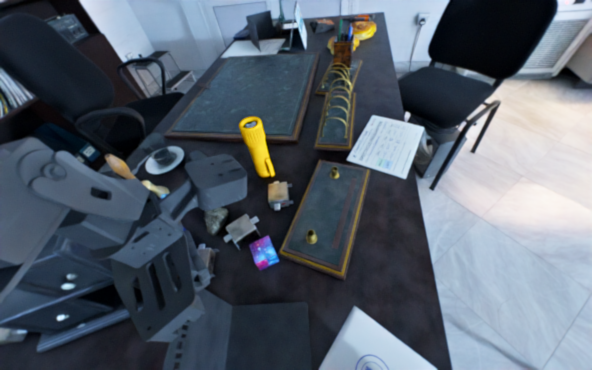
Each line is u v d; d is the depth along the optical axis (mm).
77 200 129
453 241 1147
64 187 124
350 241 432
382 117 677
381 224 460
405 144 594
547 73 1866
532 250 1075
